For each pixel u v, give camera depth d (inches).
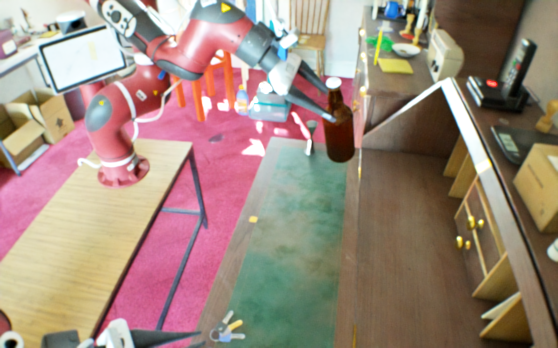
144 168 49.96
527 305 15.52
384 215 34.56
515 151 23.71
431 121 39.27
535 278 16.01
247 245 31.69
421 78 50.15
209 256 65.31
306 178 39.17
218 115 107.78
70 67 36.69
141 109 41.58
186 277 61.65
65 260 37.65
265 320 25.96
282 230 33.06
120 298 58.08
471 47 40.34
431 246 31.36
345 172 39.98
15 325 31.06
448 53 44.76
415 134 40.93
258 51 26.43
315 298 27.39
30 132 87.04
